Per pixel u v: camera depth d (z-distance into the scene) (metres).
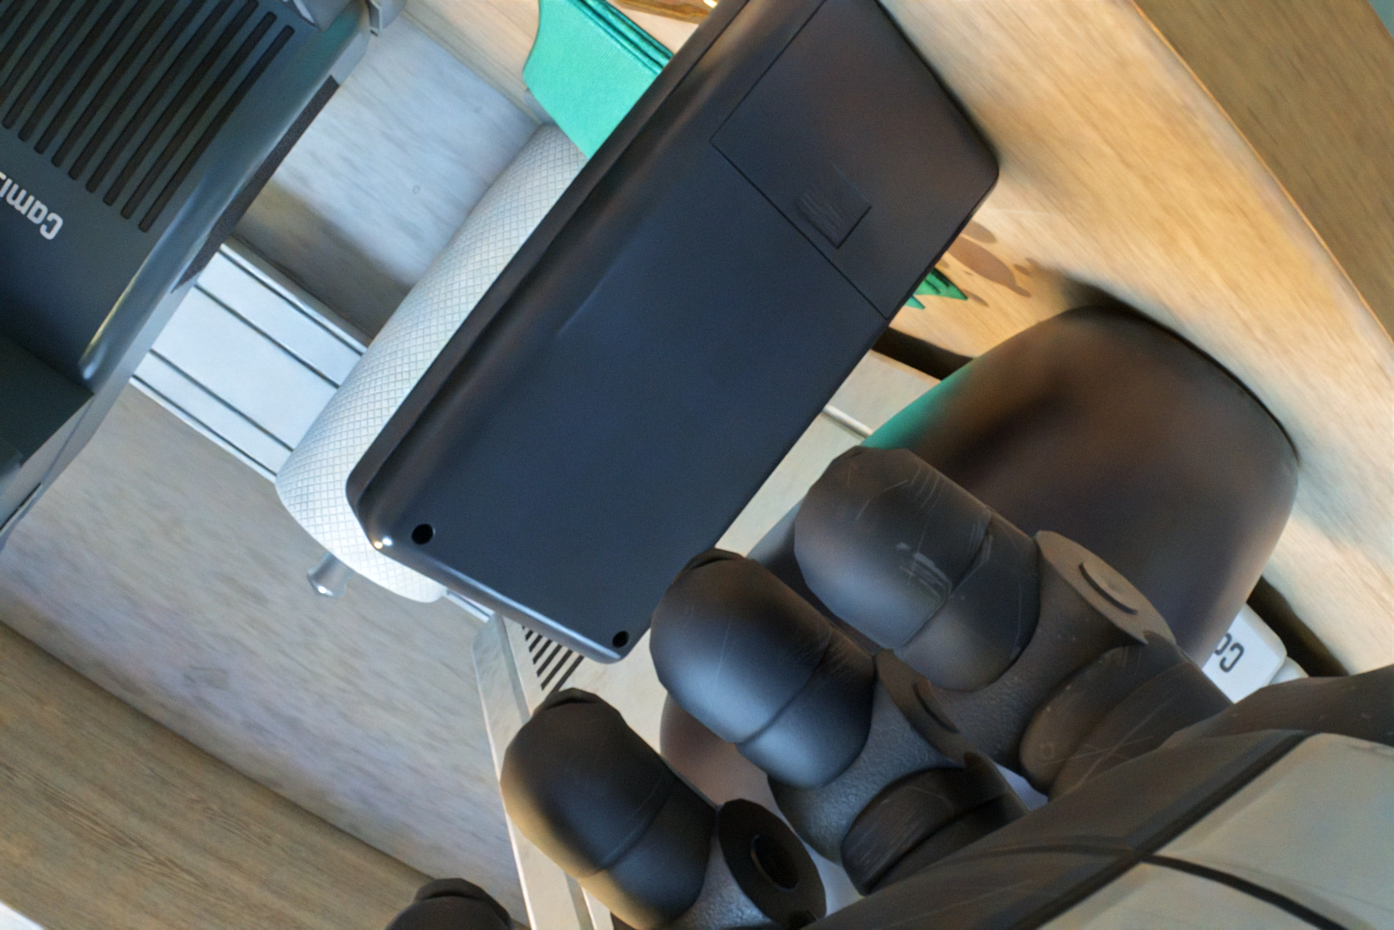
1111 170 0.177
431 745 0.805
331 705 0.777
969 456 0.223
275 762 0.777
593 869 0.133
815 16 0.174
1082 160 0.182
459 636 0.789
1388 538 0.228
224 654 0.747
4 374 0.335
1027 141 0.192
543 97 0.400
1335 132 0.145
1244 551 0.217
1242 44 0.137
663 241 0.178
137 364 0.484
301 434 0.676
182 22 0.353
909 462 0.123
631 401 0.189
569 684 0.506
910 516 0.118
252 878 0.670
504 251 0.532
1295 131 0.143
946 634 0.119
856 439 0.435
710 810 0.140
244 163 0.376
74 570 0.705
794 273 0.194
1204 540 0.212
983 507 0.123
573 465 0.188
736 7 0.180
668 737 0.243
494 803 0.830
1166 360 0.218
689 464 0.201
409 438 0.182
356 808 0.802
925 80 0.190
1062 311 0.271
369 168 0.692
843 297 0.201
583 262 0.175
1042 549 0.121
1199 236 0.174
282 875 0.696
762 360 0.198
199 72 0.359
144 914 0.564
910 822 0.128
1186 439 0.212
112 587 0.715
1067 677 0.116
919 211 0.201
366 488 0.185
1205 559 0.213
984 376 0.236
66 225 0.361
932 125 0.194
